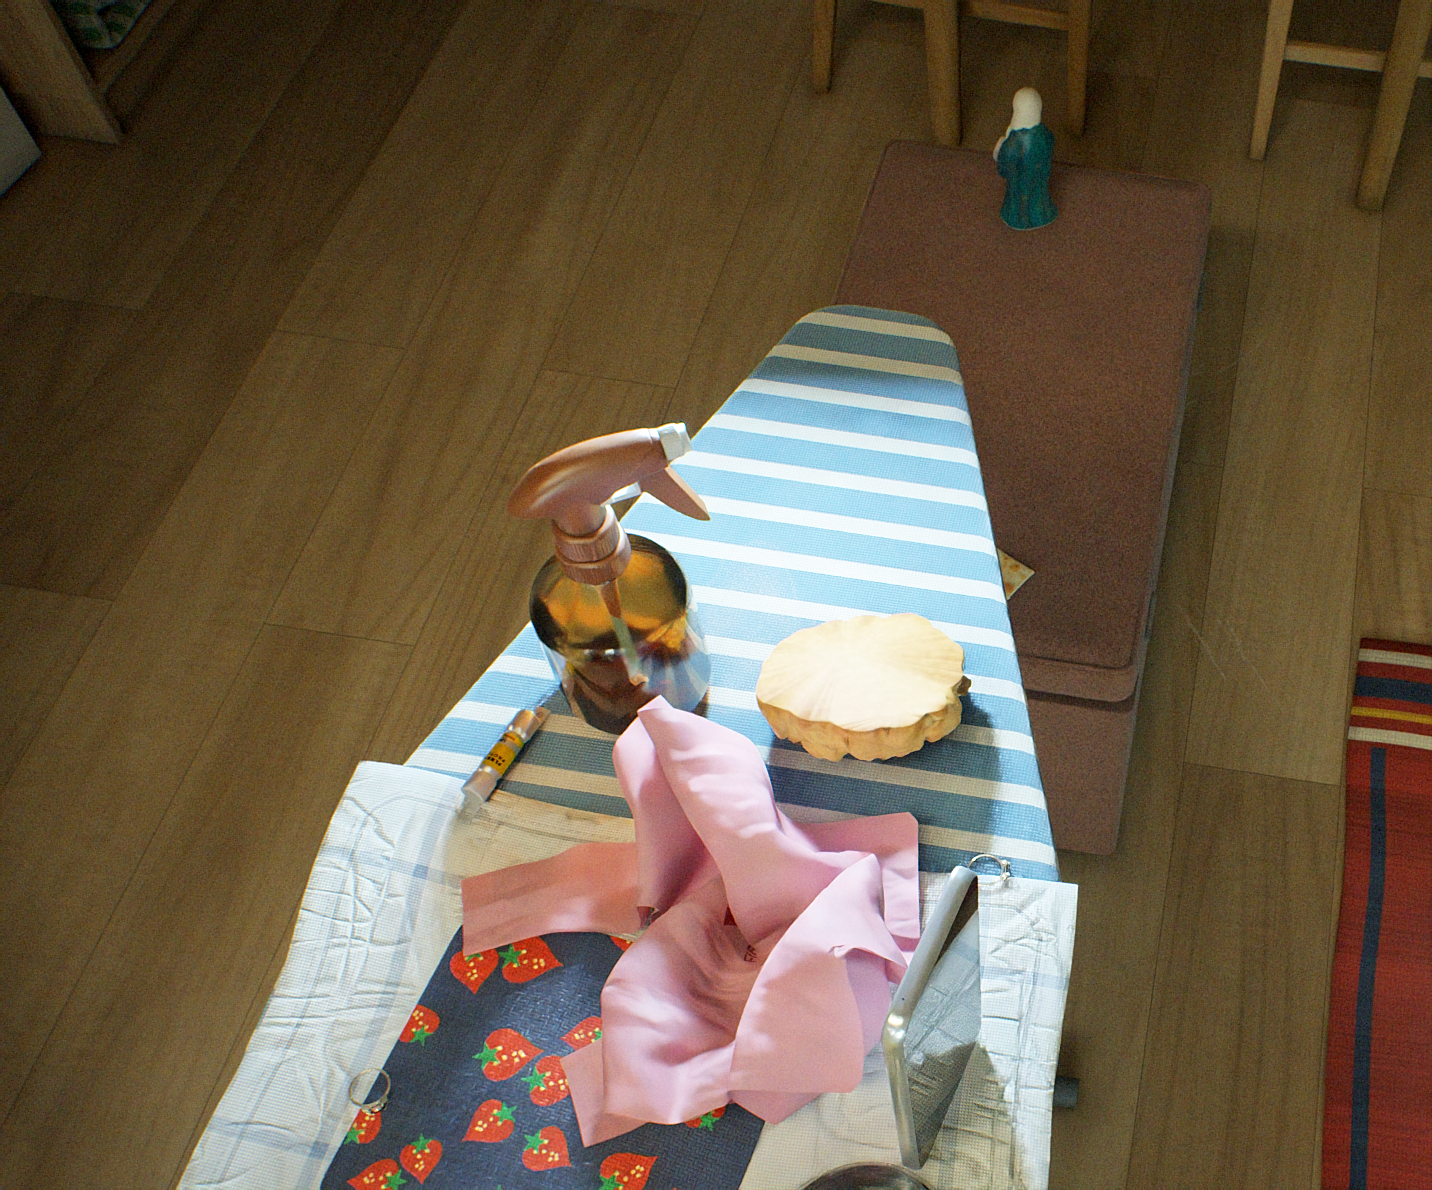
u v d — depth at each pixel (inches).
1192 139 97.72
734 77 98.64
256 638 75.36
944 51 90.19
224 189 91.19
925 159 71.94
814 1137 28.27
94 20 89.80
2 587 76.16
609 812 31.48
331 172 92.37
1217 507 82.49
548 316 87.23
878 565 35.00
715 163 94.42
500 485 80.91
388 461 81.36
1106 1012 67.63
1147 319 67.26
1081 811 66.95
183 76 96.13
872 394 37.64
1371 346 89.16
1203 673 77.00
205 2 99.43
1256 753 74.77
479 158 93.63
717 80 98.41
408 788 31.50
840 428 37.03
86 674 73.86
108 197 90.38
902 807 31.87
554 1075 28.56
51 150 92.17
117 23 91.93
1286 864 71.77
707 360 86.11
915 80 99.36
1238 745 74.95
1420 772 74.40
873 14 102.63
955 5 87.94
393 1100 28.18
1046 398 64.59
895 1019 22.49
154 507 79.09
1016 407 64.30
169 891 68.40
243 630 75.56
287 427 82.20
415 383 84.21
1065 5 104.13
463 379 84.53
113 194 90.53
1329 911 70.64
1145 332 66.86
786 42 100.69
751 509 35.65
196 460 80.78
